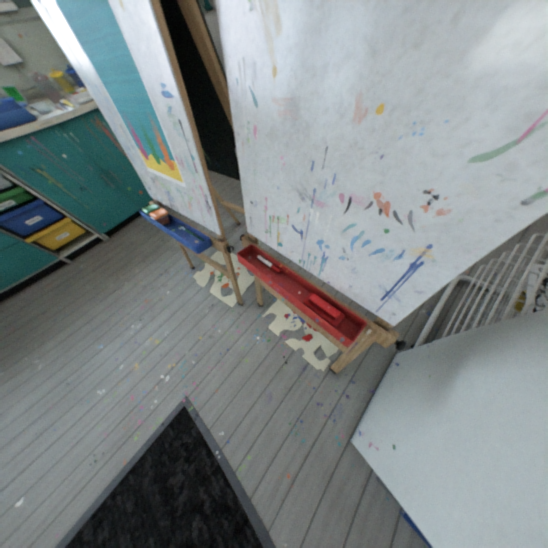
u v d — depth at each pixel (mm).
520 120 213
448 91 230
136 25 427
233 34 372
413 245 337
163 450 899
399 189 306
